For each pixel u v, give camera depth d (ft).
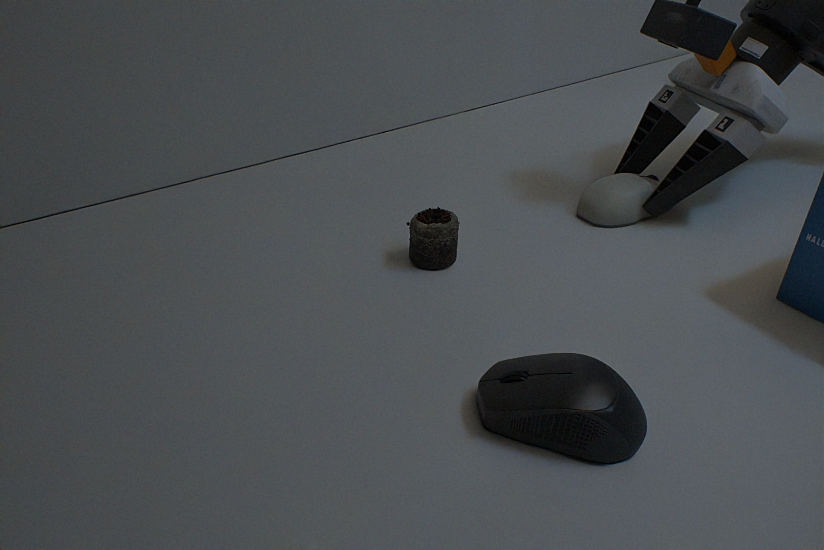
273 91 2.397
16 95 1.916
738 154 1.904
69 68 1.967
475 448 1.284
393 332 1.599
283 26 2.314
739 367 1.496
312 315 1.658
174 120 2.223
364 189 2.300
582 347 1.553
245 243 1.969
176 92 2.187
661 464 1.254
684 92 2.182
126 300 1.711
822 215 1.566
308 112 2.524
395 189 2.301
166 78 2.148
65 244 1.958
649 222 2.096
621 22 3.436
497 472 1.234
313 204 2.197
